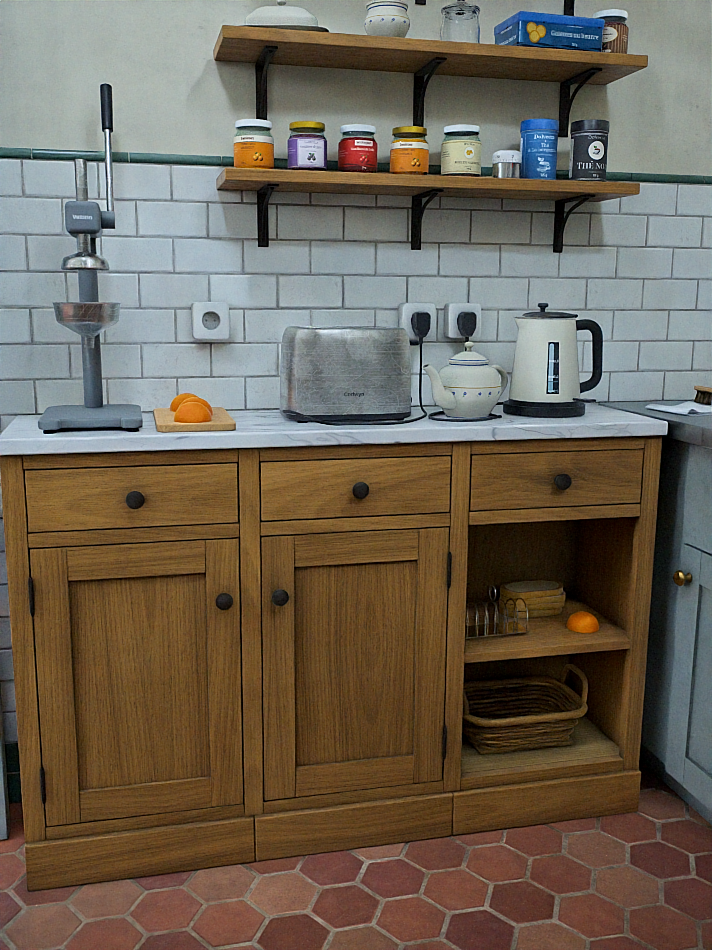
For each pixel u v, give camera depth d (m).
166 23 1.937
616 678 2.187
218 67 1.976
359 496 1.830
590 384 2.104
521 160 2.008
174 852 1.902
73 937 1.720
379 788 1.997
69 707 1.807
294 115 2.030
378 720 1.975
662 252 2.285
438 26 2.066
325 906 1.812
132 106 1.952
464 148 1.989
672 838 2.047
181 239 2.021
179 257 2.026
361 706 1.959
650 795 2.223
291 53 1.903
